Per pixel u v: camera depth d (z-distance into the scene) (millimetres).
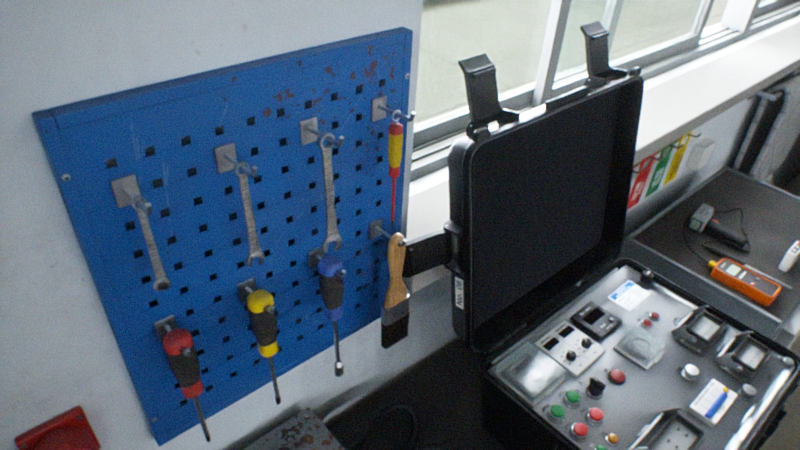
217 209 650
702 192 1774
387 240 901
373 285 936
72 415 663
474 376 1190
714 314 1126
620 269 1228
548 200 1057
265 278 758
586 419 912
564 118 1000
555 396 950
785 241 1583
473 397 1147
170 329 672
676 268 1464
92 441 675
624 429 904
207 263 679
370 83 714
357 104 716
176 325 690
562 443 872
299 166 702
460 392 1156
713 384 968
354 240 845
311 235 777
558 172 1047
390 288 870
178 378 671
